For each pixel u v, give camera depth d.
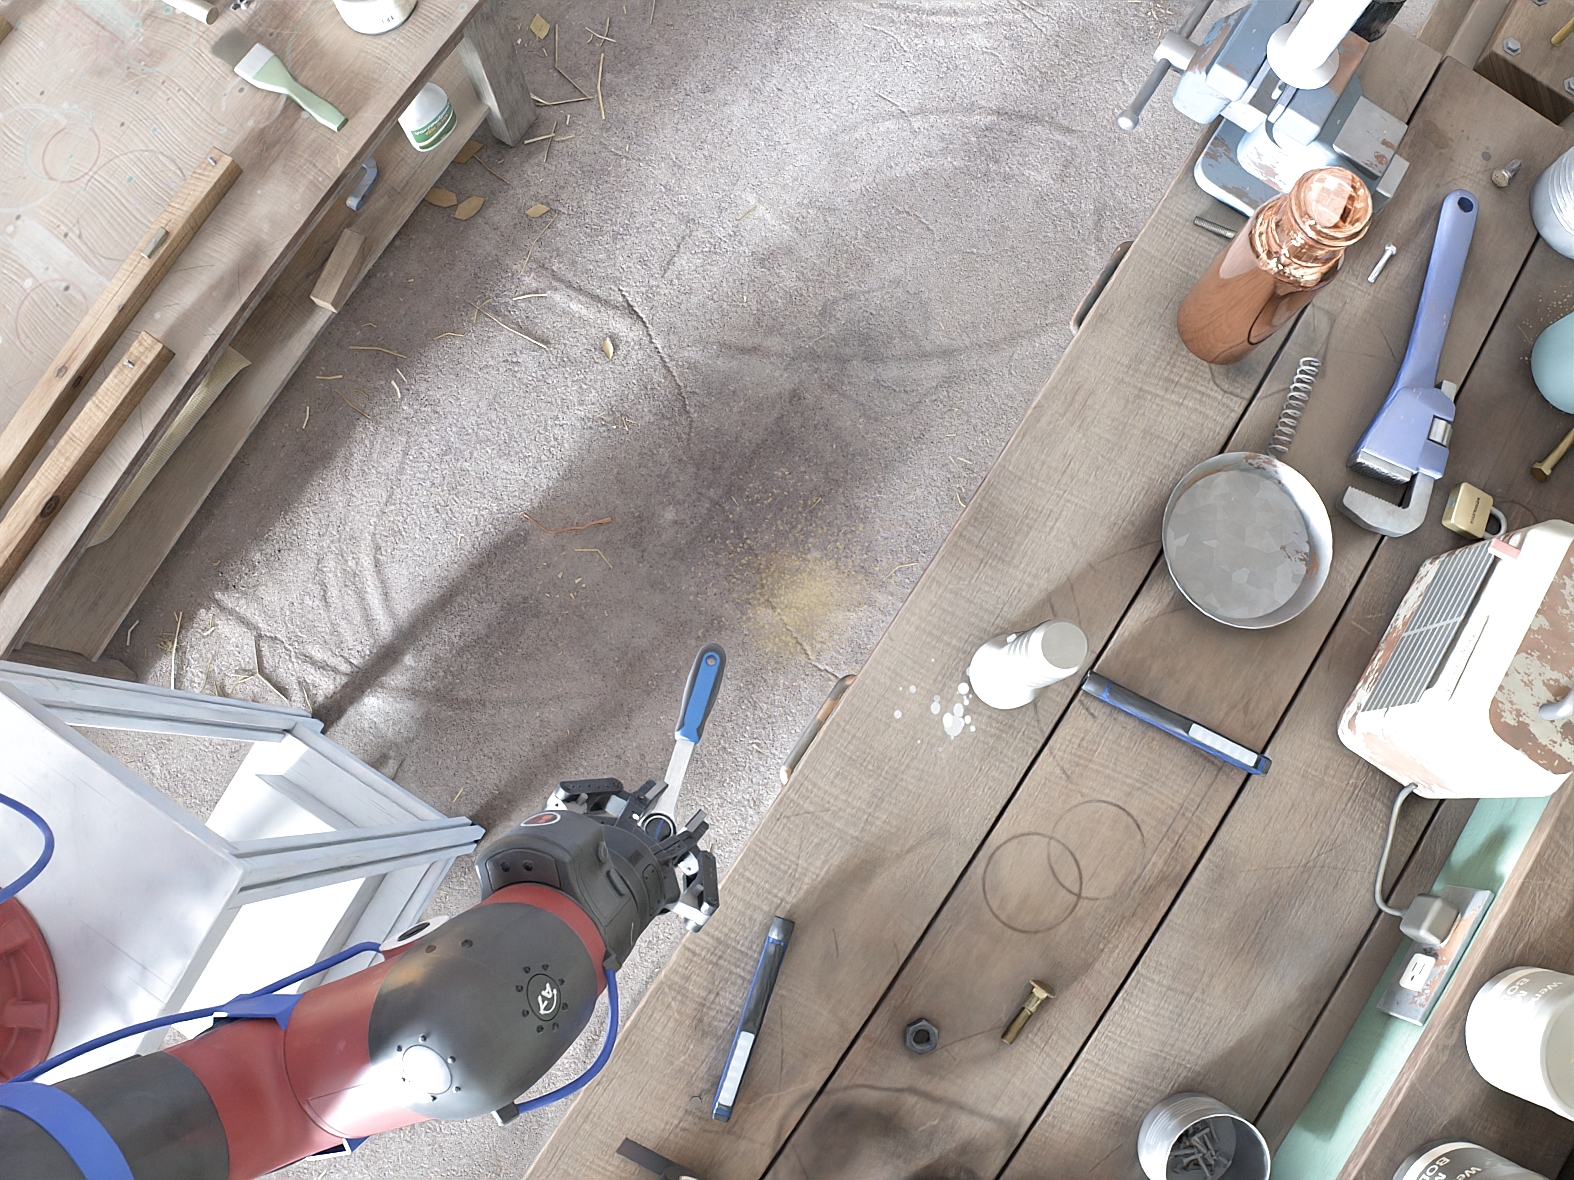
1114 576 1.050
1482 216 1.098
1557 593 0.835
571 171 2.059
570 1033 0.635
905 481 1.982
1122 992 1.001
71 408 1.571
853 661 1.942
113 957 0.977
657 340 2.016
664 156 2.063
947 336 2.015
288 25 1.649
